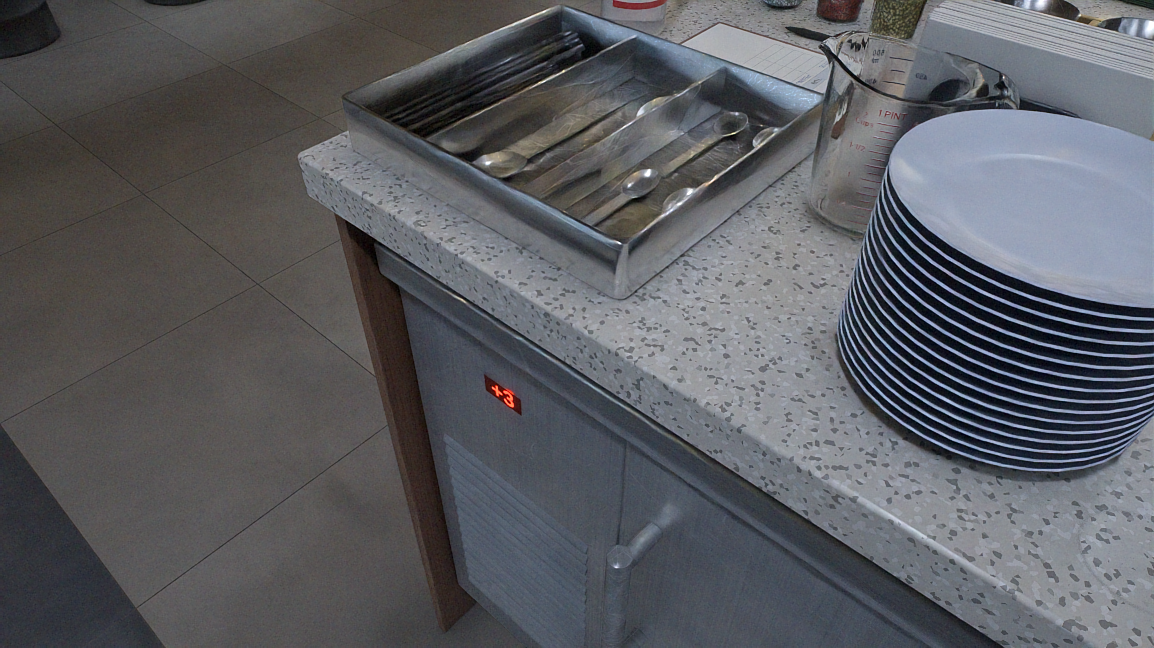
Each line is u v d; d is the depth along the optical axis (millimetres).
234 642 1255
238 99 2631
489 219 567
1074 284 338
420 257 595
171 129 2479
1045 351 355
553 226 518
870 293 413
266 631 1269
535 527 866
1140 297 327
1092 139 425
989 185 404
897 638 518
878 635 530
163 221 2110
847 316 458
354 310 1846
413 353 847
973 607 386
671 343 487
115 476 1493
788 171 636
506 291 535
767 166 594
